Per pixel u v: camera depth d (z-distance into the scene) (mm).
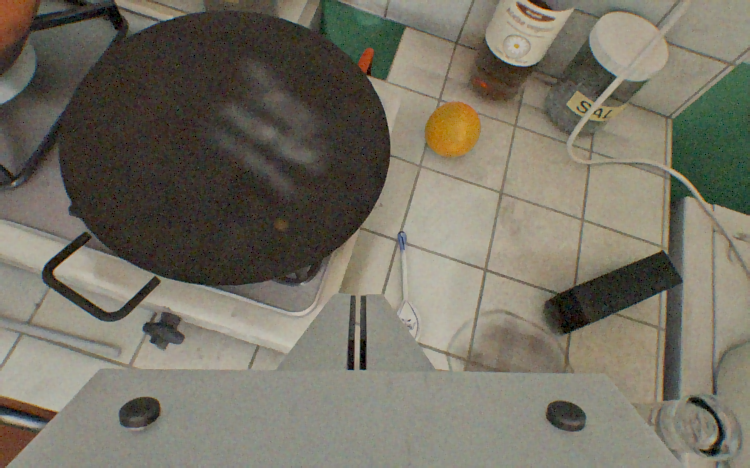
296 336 433
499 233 585
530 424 78
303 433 74
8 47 401
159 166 434
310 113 479
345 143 472
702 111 677
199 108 462
